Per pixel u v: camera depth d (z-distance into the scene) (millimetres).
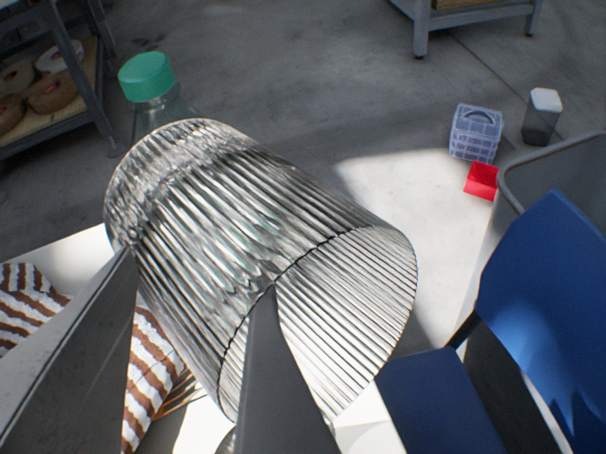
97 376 99
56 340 85
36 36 1799
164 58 223
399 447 293
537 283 392
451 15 1694
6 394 71
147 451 304
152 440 309
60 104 1450
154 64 221
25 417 69
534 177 645
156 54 227
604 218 697
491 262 445
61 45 1221
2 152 1413
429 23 1674
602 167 665
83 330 93
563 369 383
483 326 796
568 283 353
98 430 97
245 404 74
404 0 1757
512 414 770
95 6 1811
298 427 70
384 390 589
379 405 313
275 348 87
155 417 317
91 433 94
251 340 88
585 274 331
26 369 77
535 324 410
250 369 82
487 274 457
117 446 107
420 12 1614
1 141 1408
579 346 357
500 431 854
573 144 617
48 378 78
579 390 365
